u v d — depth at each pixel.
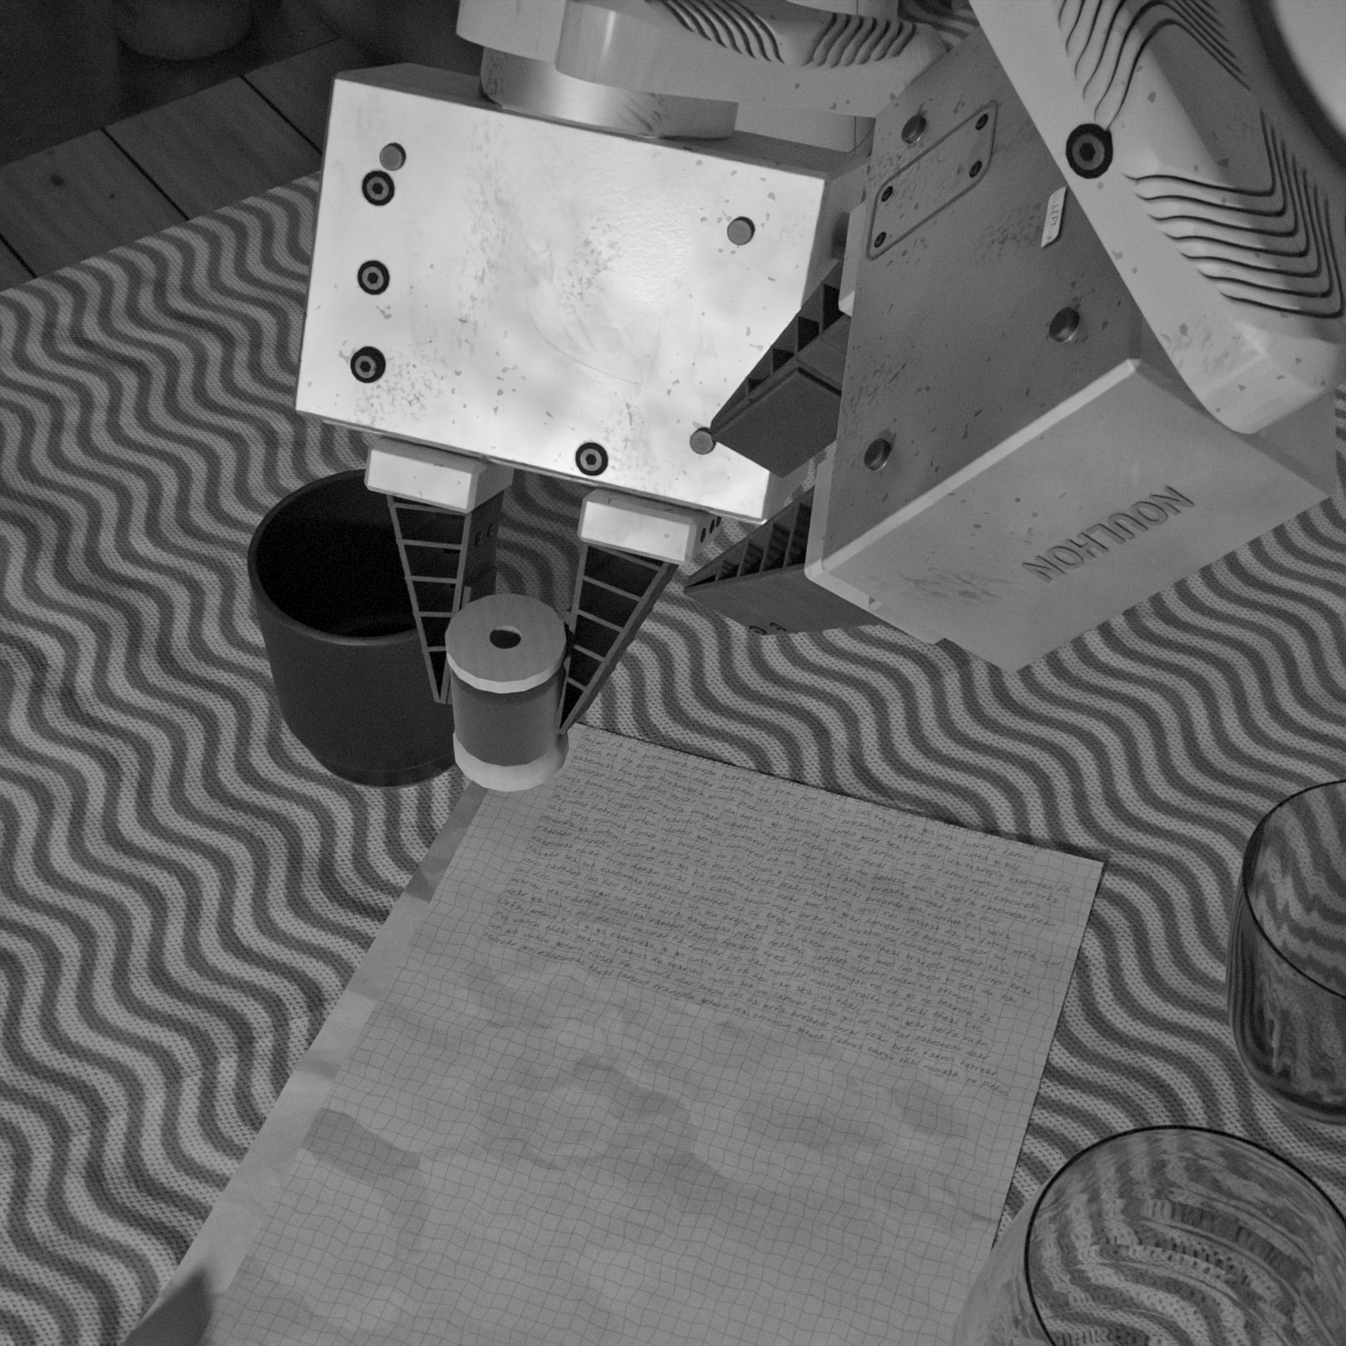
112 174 2.383
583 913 0.828
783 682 0.902
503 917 0.827
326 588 0.875
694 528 0.576
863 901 0.832
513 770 0.611
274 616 0.801
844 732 0.885
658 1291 0.732
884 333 0.462
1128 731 0.886
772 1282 0.733
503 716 0.593
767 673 0.905
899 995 0.806
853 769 0.873
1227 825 0.857
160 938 0.821
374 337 0.573
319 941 0.821
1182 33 0.365
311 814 0.858
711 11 0.491
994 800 0.864
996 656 0.459
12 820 0.855
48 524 0.956
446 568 0.609
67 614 0.923
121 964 0.814
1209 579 0.939
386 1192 0.755
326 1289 0.733
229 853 0.846
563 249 0.555
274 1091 0.781
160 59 2.513
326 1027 0.797
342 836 0.851
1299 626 0.922
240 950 0.818
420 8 2.383
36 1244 0.744
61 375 1.016
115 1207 0.752
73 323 1.039
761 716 0.890
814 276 0.544
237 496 0.967
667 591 0.933
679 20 0.486
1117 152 0.359
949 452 0.422
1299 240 0.361
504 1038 0.794
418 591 0.606
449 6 2.338
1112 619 0.924
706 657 0.910
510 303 0.562
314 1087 0.779
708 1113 0.775
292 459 0.982
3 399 1.005
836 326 0.509
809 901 0.832
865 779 0.870
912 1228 0.747
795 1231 0.745
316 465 0.980
